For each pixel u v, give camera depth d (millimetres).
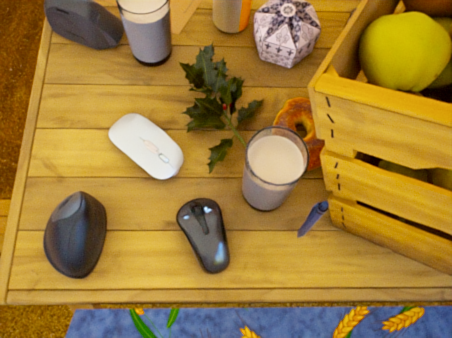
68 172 579
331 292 534
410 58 367
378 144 365
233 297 527
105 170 582
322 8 706
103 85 632
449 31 403
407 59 368
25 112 1453
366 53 388
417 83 378
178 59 656
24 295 517
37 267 531
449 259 463
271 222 565
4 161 1383
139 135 579
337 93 340
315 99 362
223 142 596
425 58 367
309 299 530
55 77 634
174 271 536
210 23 684
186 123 615
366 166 407
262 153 492
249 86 644
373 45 382
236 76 649
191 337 506
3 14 1603
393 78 377
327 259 550
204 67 620
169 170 569
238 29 667
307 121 602
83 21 613
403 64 369
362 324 520
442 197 377
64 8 608
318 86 348
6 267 528
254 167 485
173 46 664
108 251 542
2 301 513
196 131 611
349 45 389
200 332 508
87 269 515
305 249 554
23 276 526
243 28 672
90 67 643
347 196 485
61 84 631
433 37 369
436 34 372
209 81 623
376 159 596
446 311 530
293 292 532
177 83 639
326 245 557
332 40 682
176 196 573
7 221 552
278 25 625
